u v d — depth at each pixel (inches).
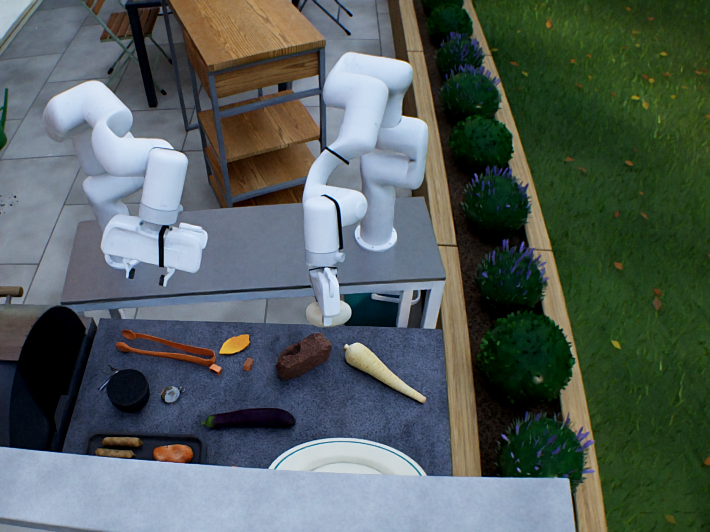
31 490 37.31
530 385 75.82
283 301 115.28
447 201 104.39
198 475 36.99
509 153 105.07
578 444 68.86
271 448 59.12
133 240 49.11
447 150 115.21
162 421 61.97
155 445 60.38
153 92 153.91
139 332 68.77
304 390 62.48
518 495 34.04
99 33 187.93
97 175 66.90
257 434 60.14
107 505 36.35
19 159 150.72
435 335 64.73
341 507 34.94
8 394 52.57
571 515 32.87
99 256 77.14
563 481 34.14
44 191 141.67
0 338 54.50
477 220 97.19
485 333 82.36
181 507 35.89
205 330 68.04
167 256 49.50
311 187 54.67
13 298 122.65
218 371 64.07
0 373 53.32
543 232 98.35
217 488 36.39
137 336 67.76
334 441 57.78
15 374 53.28
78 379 65.68
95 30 189.70
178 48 175.46
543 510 33.30
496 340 79.23
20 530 38.34
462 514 33.84
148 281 73.82
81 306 74.14
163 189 46.22
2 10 212.31
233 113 103.42
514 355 76.57
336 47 167.72
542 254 95.58
